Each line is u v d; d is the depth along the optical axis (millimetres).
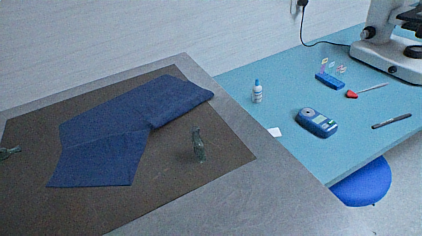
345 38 1155
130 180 488
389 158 1522
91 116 663
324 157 655
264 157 499
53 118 680
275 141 528
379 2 887
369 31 930
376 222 1241
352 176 895
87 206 456
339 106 800
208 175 479
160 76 785
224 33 947
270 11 988
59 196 480
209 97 664
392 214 1263
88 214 443
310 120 723
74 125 641
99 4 711
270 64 1048
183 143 552
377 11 904
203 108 640
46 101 753
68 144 588
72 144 587
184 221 416
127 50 818
